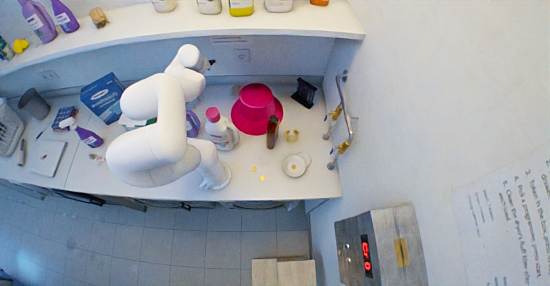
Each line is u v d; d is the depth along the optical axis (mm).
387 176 533
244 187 879
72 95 1102
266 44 960
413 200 418
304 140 1008
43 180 799
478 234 236
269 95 960
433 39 341
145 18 637
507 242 181
